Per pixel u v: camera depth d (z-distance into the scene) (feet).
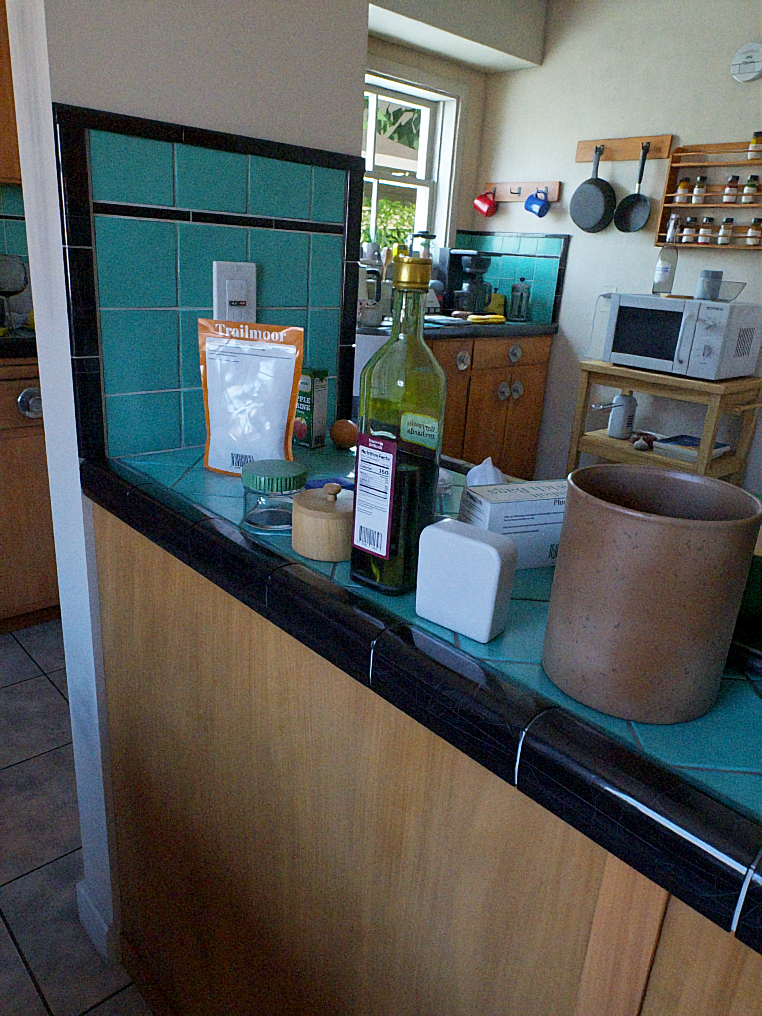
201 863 3.101
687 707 1.605
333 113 3.548
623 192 10.796
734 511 1.696
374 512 2.070
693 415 10.632
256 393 3.009
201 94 3.091
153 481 2.977
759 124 9.331
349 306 3.904
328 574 2.258
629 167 10.663
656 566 1.493
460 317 11.337
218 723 2.736
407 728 1.914
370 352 7.374
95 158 2.855
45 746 5.925
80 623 3.557
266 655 2.383
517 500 2.294
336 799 2.230
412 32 10.083
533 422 12.400
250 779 2.627
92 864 4.167
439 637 1.935
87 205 2.874
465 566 1.880
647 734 1.585
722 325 8.713
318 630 2.057
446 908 1.931
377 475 2.032
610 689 1.609
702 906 1.320
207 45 3.050
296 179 3.481
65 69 2.724
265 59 3.237
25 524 7.070
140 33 2.862
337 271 3.798
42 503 7.124
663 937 1.442
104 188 2.909
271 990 2.819
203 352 3.068
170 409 3.379
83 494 3.232
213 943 3.165
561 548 1.694
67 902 4.563
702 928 1.374
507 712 1.610
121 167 2.929
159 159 3.021
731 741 1.580
